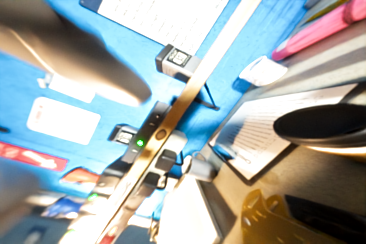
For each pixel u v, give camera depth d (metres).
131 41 0.319
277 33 0.340
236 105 0.371
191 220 0.213
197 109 0.380
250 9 0.081
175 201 0.320
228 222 0.160
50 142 0.373
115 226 0.142
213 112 0.386
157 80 0.349
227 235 0.151
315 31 0.196
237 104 0.369
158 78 0.348
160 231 0.317
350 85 0.127
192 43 0.325
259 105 0.255
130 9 0.296
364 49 0.139
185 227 0.216
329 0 0.263
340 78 0.143
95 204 0.178
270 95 0.246
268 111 0.218
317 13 0.269
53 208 0.216
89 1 0.286
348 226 0.060
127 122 0.374
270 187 0.139
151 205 0.465
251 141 0.210
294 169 0.129
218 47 0.086
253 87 0.340
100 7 0.290
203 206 0.207
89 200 0.176
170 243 0.227
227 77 0.361
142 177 0.127
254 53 0.349
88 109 0.356
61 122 0.358
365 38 0.145
